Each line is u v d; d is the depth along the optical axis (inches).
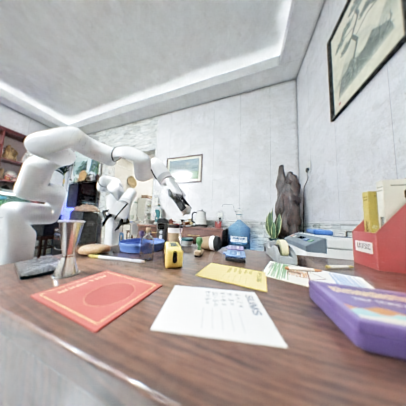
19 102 95.28
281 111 72.12
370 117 29.17
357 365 4.84
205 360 4.82
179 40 64.27
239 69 71.84
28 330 6.01
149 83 85.20
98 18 58.10
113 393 4.24
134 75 80.75
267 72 68.62
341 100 37.61
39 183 21.92
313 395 3.94
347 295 7.42
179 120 93.37
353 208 33.50
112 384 4.28
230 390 3.99
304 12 48.77
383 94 26.49
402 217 15.29
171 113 96.20
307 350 5.34
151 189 248.30
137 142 104.37
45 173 22.21
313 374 4.49
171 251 13.80
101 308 7.24
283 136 70.68
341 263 17.88
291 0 51.60
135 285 9.85
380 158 26.97
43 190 22.55
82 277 11.02
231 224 75.26
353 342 5.72
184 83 84.40
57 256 16.43
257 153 74.22
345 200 36.14
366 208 18.46
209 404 3.67
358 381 4.34
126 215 30.49
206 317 6.87
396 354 5.09
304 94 61.28
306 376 4.43
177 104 89.59
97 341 5.40
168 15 56.52
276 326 6.53
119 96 95.09
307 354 5.18
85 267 13.21
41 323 6.20
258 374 4.44
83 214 91.96
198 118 88.54
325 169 45.10
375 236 15.92
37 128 110.38
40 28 61.88
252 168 74.37
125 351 5.04
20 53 71.78
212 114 85.44
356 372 4.60
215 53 68.75
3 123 94.76
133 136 106.37
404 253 14.98
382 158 26.58
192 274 12.45
